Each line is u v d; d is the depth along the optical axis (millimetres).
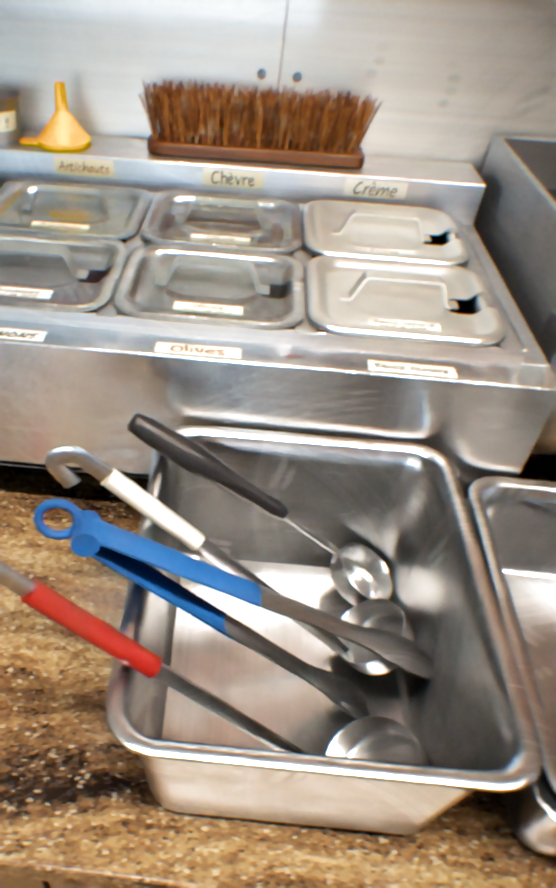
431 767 380
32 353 578
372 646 503
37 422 631
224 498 642
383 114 822
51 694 570
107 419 621
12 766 523
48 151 807
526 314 672
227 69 805
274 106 766
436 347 575
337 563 629
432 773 376
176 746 381
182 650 606
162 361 571
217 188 814
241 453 607
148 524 510
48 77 830
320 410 590
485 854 490
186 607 478
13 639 609
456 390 562
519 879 479
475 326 595
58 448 467
